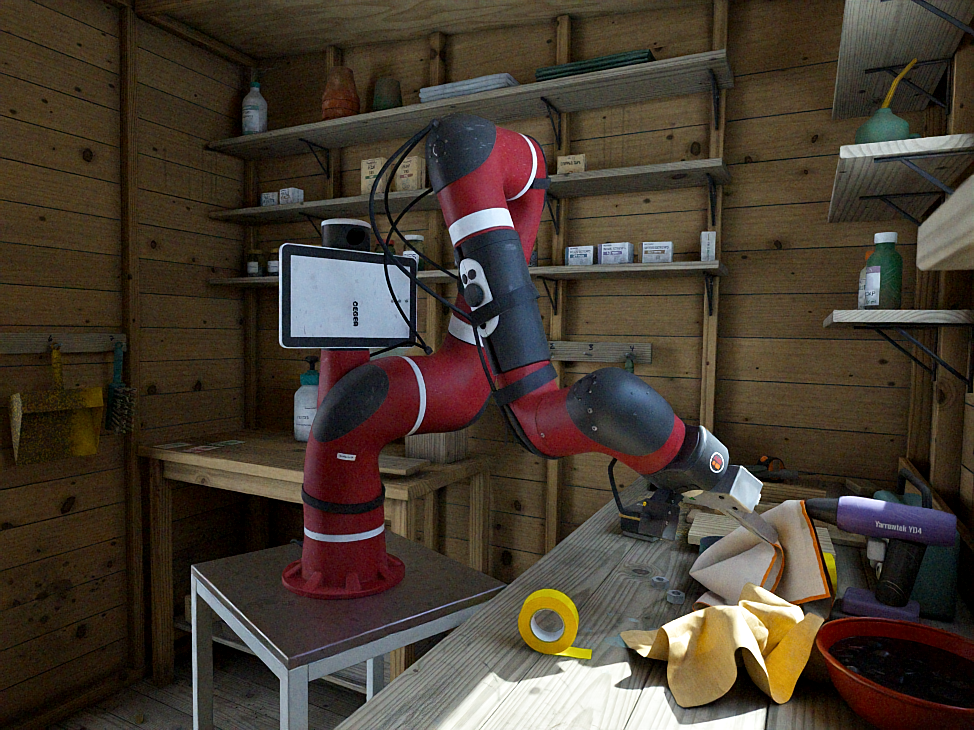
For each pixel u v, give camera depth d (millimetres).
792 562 819
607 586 923
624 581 943
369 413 963
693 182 1696
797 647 653
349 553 1022
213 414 2483
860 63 1256
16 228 1833
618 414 690
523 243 1012
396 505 1660
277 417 2583
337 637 865
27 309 1869
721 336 1778
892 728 556
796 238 1680
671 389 1848
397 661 1680
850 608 767
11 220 1821
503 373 826
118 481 2144
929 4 978
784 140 1683
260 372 2614
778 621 691
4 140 1795
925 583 823
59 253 1944
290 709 811
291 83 2473
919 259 257
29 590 1903
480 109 1897
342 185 2377
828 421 1663
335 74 2135
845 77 1325
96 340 1997
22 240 1849
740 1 1719
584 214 1947
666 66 1571
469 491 2177
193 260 2374
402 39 2212
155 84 2204
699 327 1804
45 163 1896
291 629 886
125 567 2178
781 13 1674
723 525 1108
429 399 1008
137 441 2154
